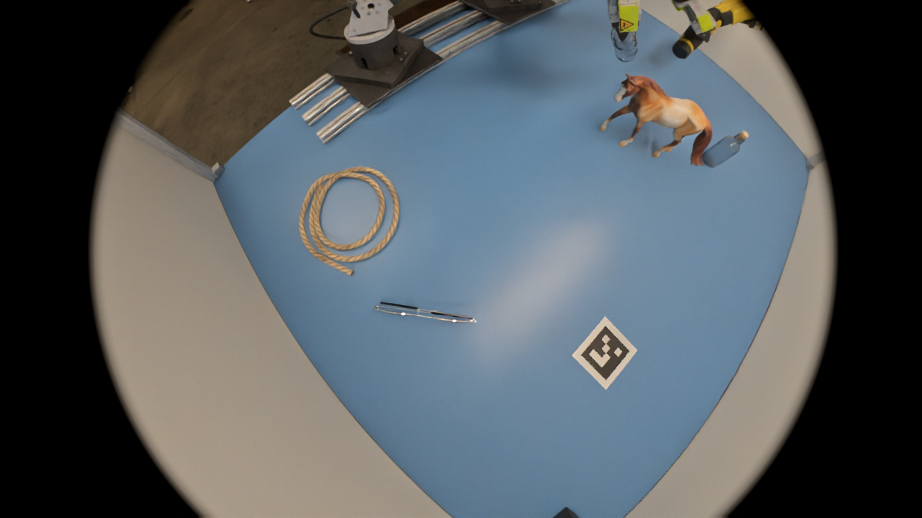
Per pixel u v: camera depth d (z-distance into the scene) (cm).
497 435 32.7
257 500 13.4
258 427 19.2
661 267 37.8
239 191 42.5
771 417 22.0
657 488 28.6
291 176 42.8
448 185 41.5
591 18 53.1
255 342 27.7
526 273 38.0
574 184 41.3
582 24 52.2
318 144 44.2
